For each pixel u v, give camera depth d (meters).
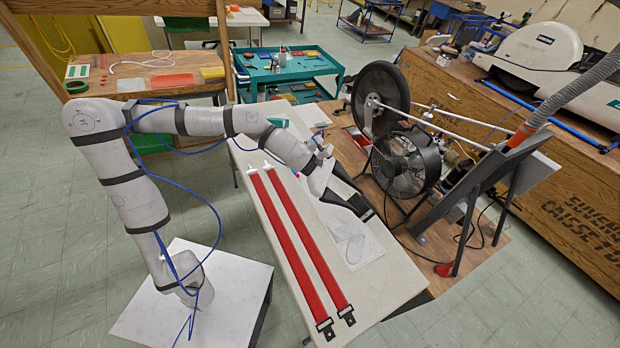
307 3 6.319
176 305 0.809
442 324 1.466
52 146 1.943
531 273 1.805
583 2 3.800
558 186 1.744
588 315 1.646
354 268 0.876
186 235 1.606
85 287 1.320
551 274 1.826
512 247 1.944
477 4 4.875
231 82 1.434
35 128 2.046
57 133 2.045
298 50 2.064
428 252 1.103
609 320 1.644
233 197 1.869
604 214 1.576
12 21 0.864
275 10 4.337
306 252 0.892
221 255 0.946
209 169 2.025
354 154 1.504
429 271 1.040
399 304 0.815
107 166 0.467
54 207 1.601
